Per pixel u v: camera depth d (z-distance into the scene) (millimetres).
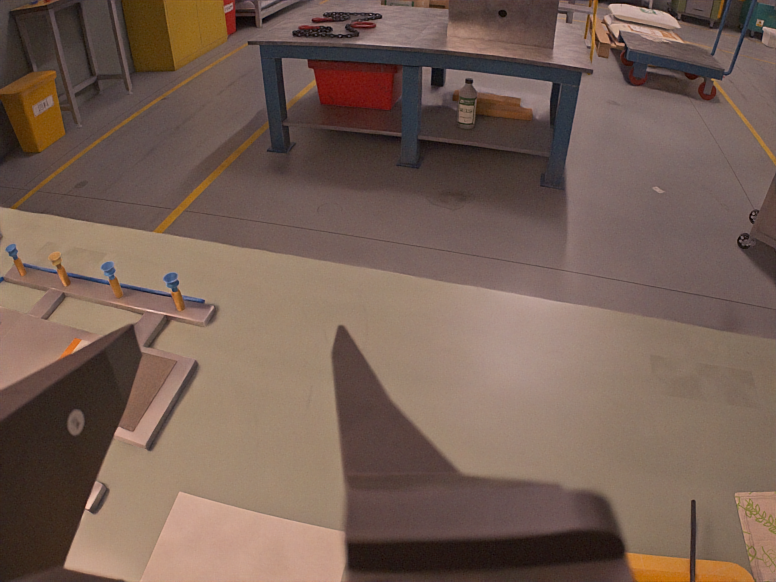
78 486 99
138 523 420
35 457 86
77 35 3323
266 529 423
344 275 684
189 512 432
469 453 483
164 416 507
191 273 691
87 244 748
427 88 2993
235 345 591
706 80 3516
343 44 2235
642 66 3569
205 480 459
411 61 2247
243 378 554
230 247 734
